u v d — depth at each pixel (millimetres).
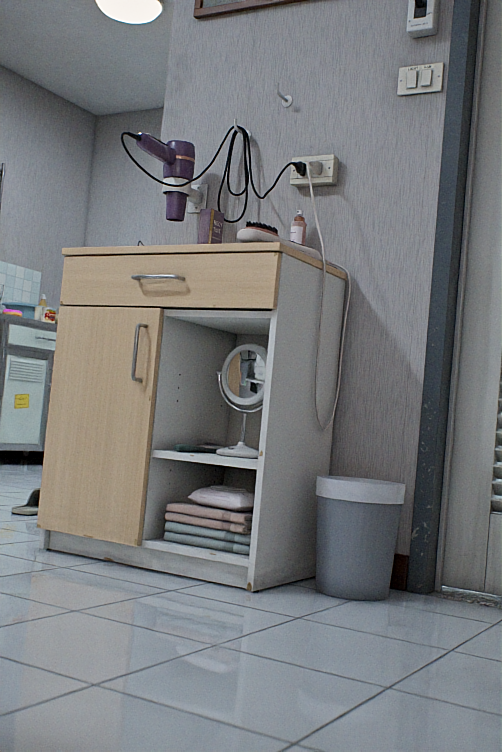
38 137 5593
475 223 2178
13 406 4828
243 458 2038
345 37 2307
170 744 986
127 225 5833
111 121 5988
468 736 1103
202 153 2501
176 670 1272
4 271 5401
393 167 2204
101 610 1604
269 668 1326
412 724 1129
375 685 1288
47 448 2191
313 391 2095
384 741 1058
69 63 5174
